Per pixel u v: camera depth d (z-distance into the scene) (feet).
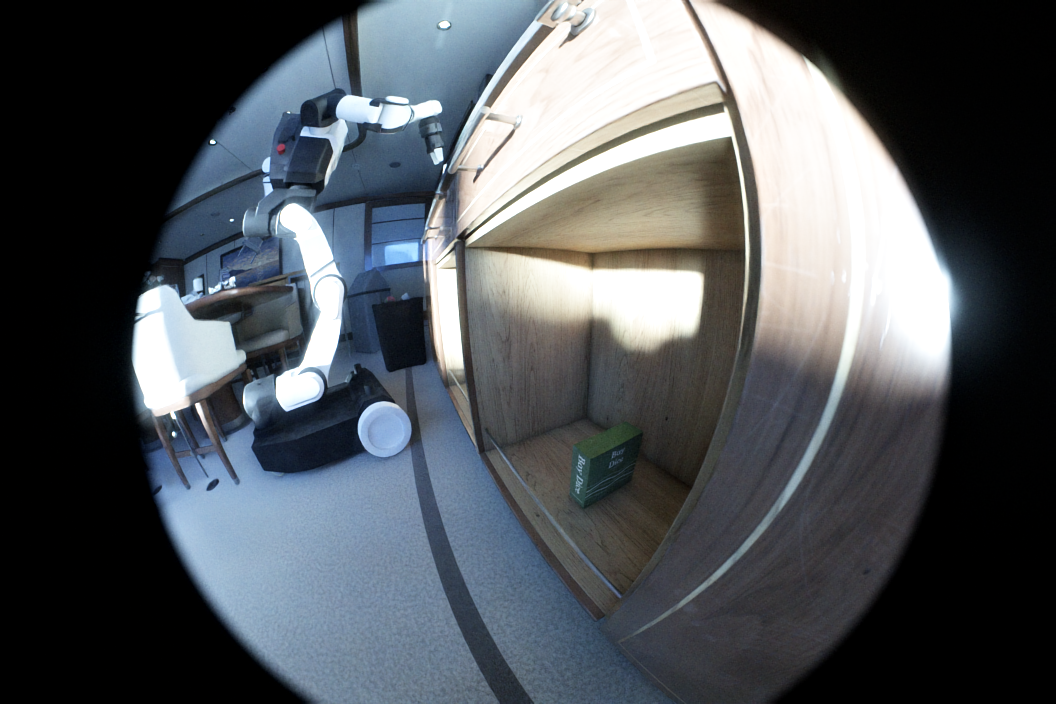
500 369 1.868
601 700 0.398
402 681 0.393
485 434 1.970
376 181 6.508
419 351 5.411
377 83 1.741
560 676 0.578
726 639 0.185
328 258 1.933
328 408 2.306
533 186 0.753
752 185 0.183
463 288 1.540
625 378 1.959
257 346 2.684
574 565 1.040
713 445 0.340
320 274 1.916
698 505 0.303
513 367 1.920
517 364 1.930
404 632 0.726
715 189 0.371
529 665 0.652
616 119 0.265
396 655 0.550
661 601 0.367
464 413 2.638
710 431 1.326
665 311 1.499
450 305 3.028
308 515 1.342
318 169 1.287
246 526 0.820
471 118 0.744
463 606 1.013
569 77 0.280
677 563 0.336
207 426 0.893
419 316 5.164
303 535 1.121
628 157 0.341
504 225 0.950
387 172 6.104
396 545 1.380
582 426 2.385
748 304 0.255
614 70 0.197
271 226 1.208
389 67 1.433
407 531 1.535
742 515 0.230
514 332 1.834
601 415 2.317
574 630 0.879
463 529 1.648
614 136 0.325
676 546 0.341
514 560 1.409
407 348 5.202
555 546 1.169
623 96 0.222
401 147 4.753
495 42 1.492
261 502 1.178
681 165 0.314
